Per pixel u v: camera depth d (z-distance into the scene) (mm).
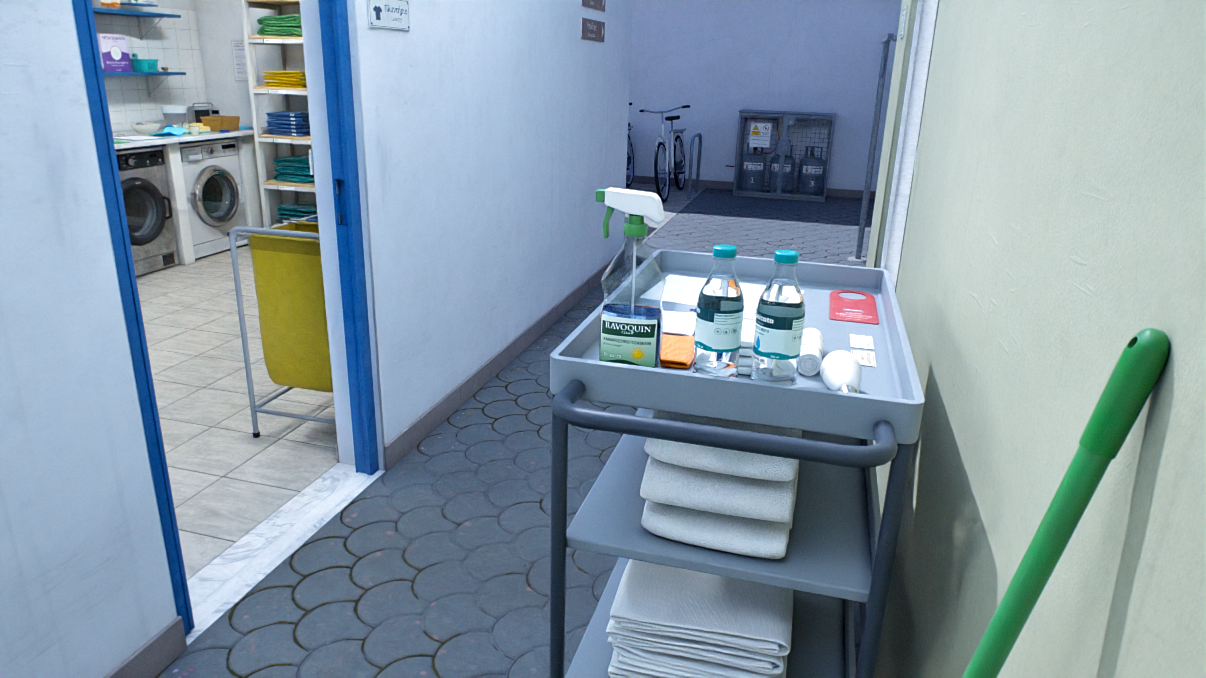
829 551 1198
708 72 9815
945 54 1884
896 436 1005
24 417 1531
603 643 1411
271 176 6505
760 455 1139
